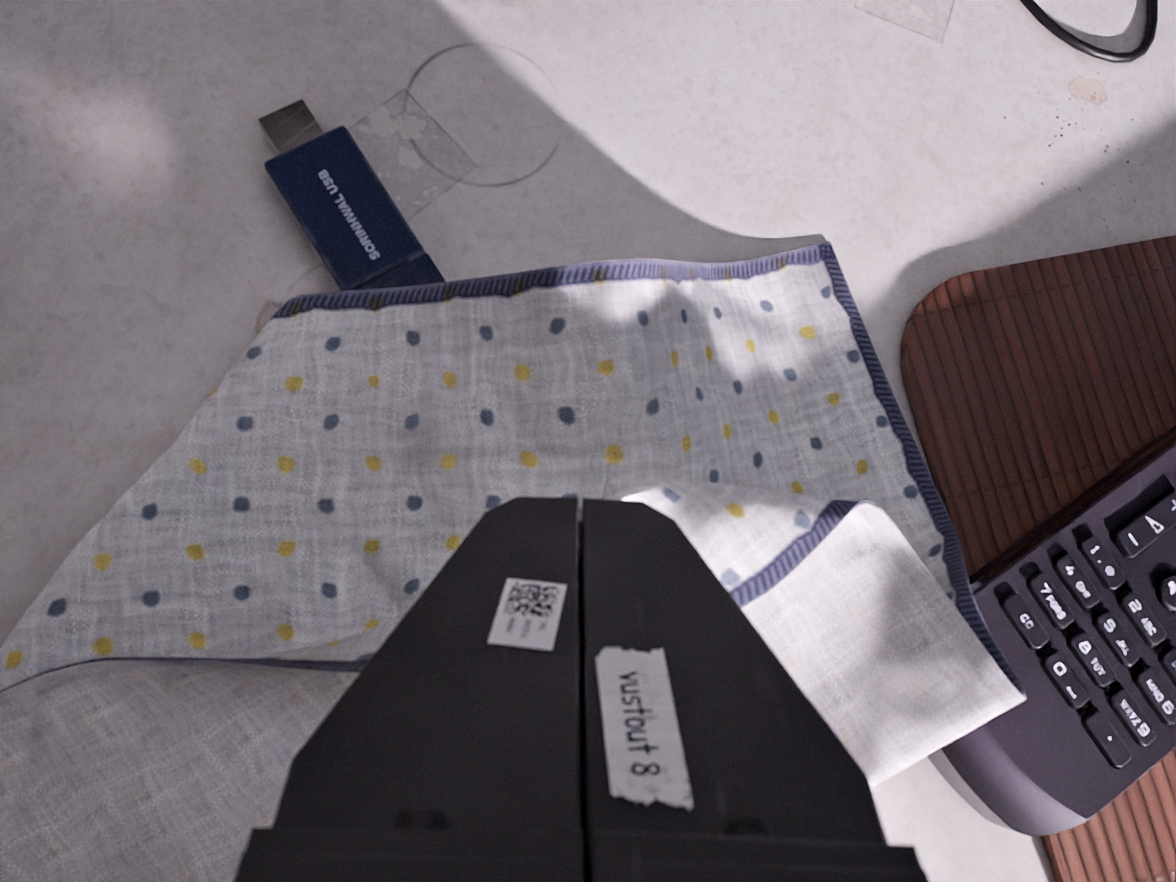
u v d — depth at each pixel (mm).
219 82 249
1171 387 264
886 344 259
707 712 130
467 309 221
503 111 259
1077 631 221
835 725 207
